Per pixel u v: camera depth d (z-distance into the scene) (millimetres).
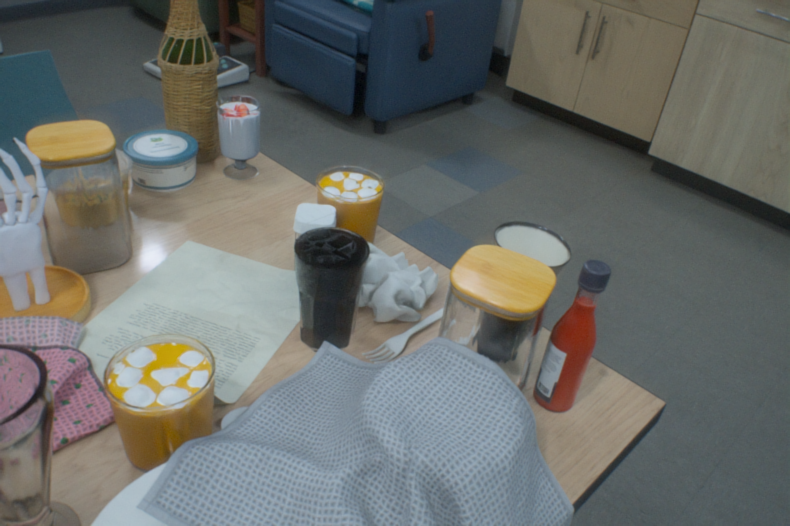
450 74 3163
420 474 559
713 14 2534
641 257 2420
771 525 1530
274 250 953
